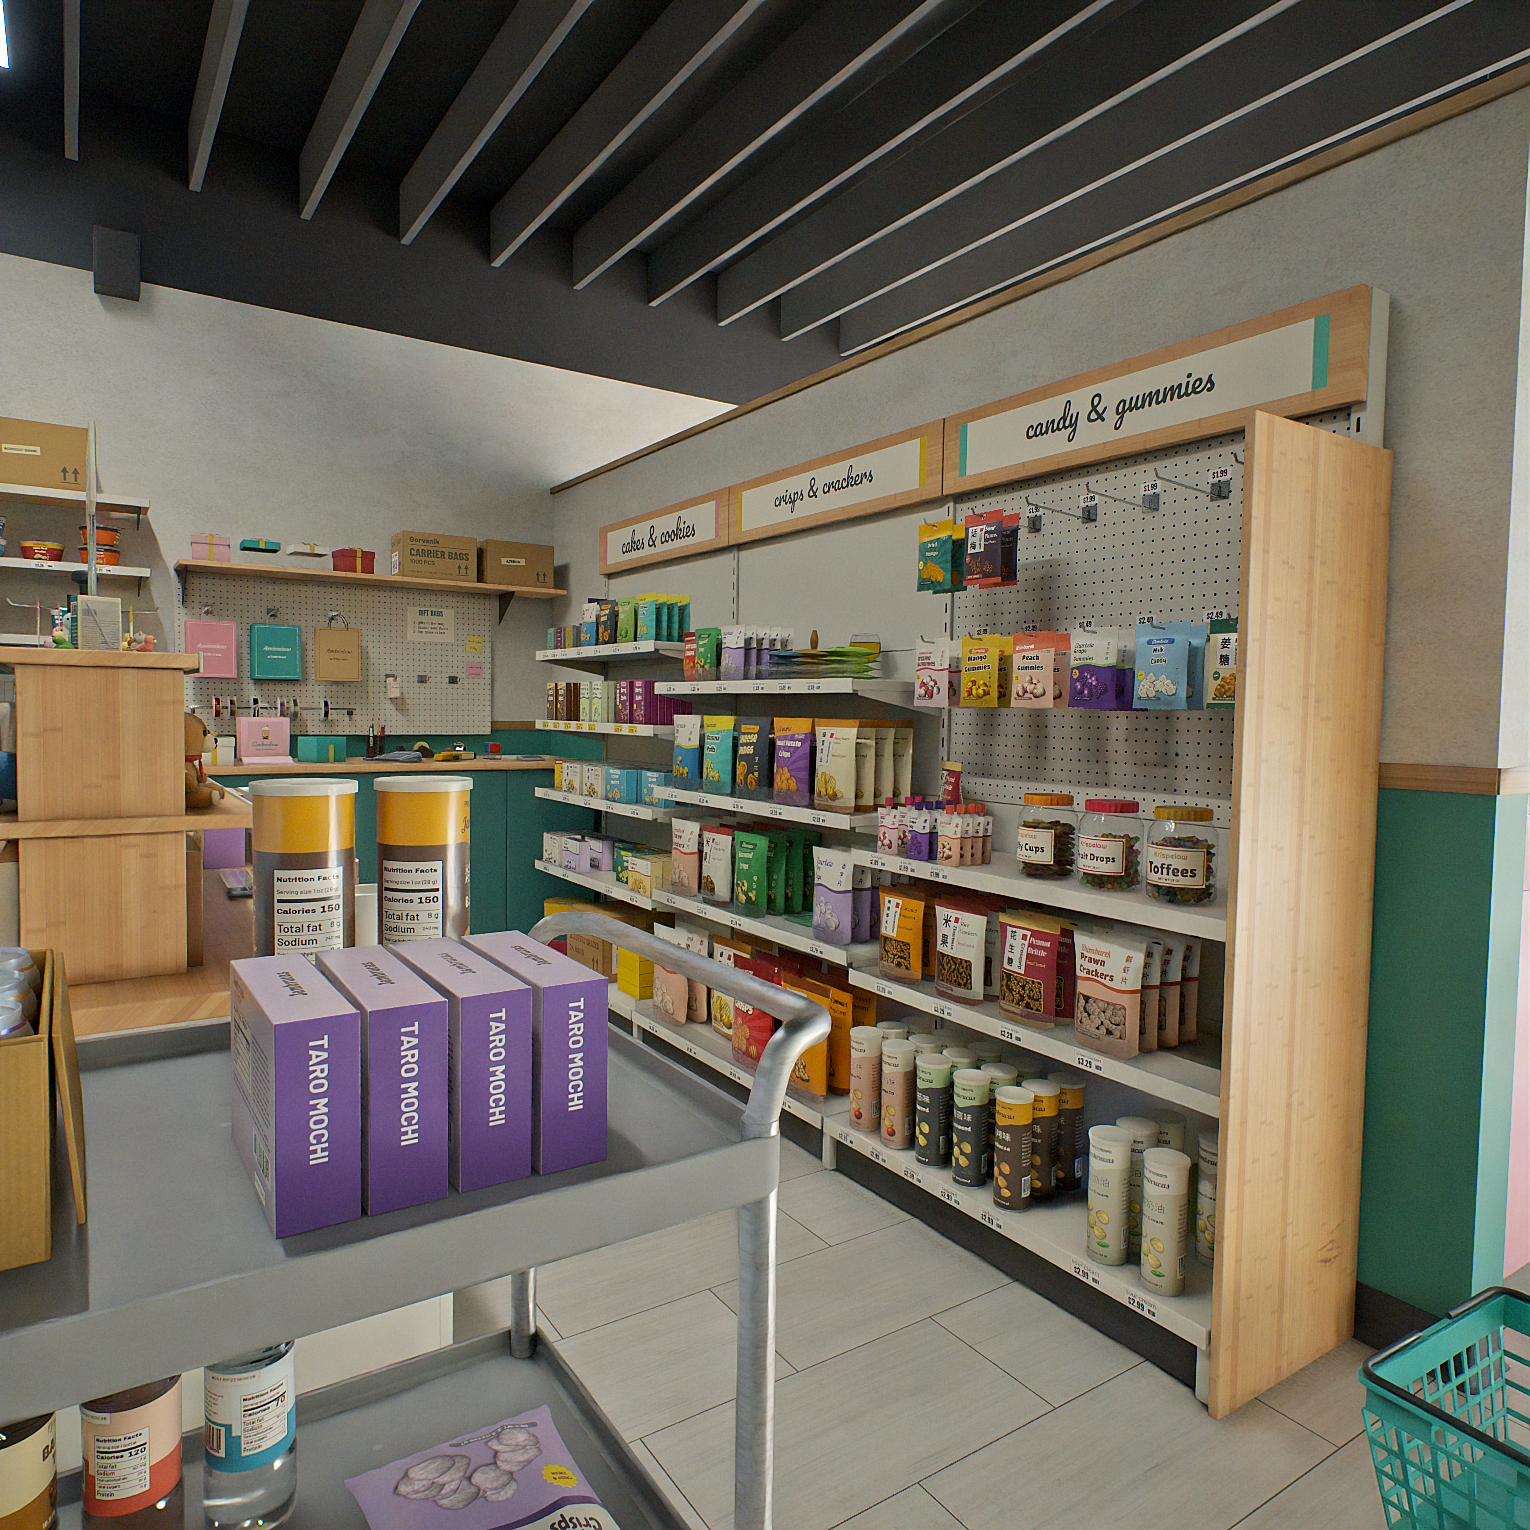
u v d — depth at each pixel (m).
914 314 5.449
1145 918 1.866
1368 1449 1.630
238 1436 0.777
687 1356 1.836
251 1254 0.553
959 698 2.518
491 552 4.652
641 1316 1.954
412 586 4.621
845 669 2.698
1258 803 1.667
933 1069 2.277
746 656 3.078
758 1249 0.665
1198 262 2.175
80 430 3.800
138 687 1.265
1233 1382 1.710
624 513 4.427
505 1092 0.637
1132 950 1.947
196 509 4.236
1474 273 1.750
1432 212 1.802
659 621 3.530
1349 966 1.853
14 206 3.860
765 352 5.718
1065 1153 2.177
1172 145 3.725
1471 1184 1.771
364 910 1.345
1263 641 1.653
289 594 4.407
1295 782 1.725
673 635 3.549
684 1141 0.706
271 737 4.148
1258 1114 1.712
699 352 5.489
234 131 4.225
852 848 2.565
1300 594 1.705
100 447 4.044
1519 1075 2.013
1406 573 1.845
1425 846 1.824
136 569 3.898
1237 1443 1.639
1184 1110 2.160
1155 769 2.207
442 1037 0.613
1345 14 3.205
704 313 5.494
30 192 3.884
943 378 2.810
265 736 4.134
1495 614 1.731
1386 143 1.857
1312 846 1.764
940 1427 1.664
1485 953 1.749
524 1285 1.023
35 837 1.215
